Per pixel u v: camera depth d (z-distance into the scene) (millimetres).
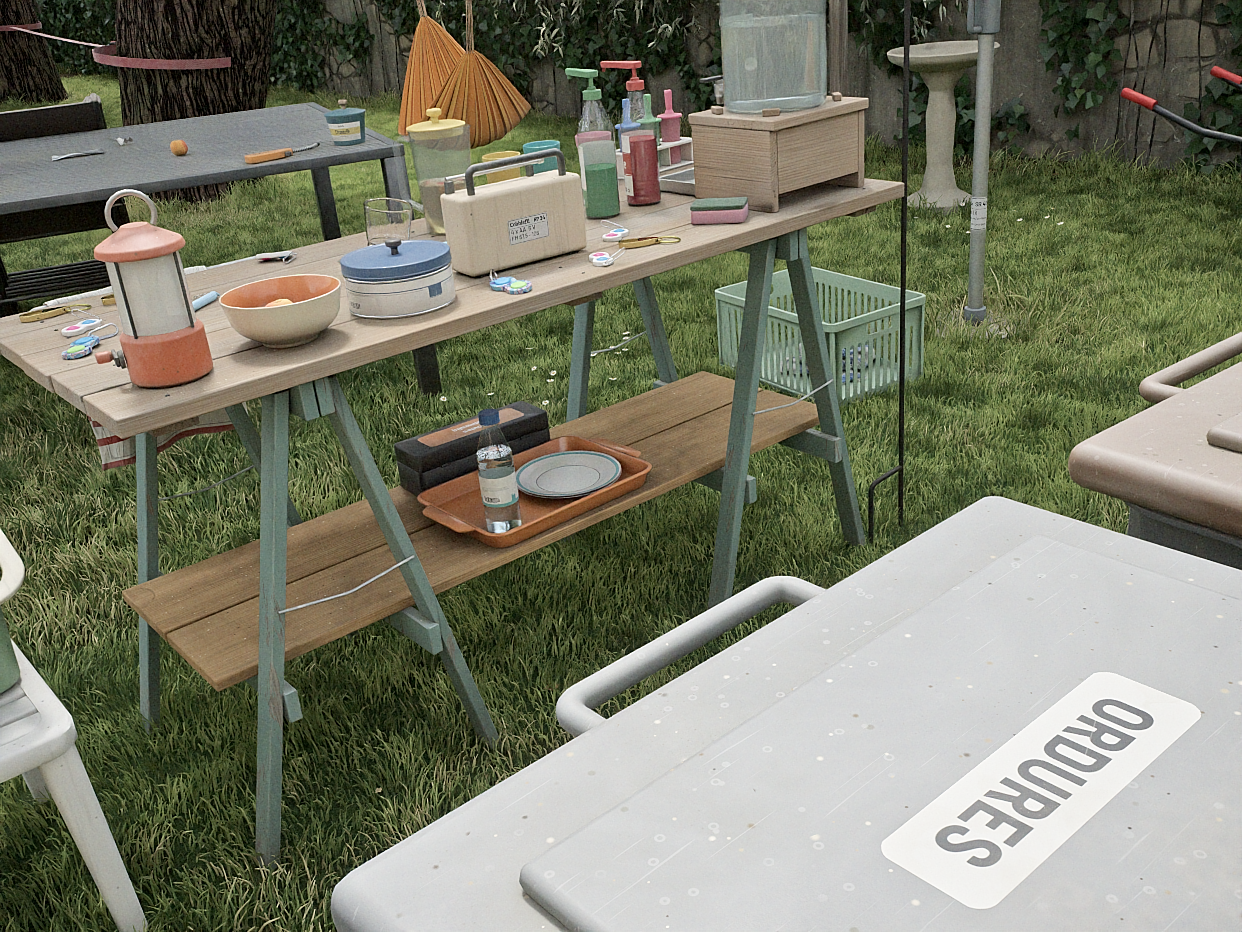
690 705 600
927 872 468
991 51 3525
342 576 2064
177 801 2031
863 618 659
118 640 2551
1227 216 4736
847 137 2241
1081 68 5799
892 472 2628
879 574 700
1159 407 882
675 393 2718
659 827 504
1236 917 438
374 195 6669
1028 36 5949
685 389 2736
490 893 495
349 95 10633
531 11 8802
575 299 1879
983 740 538
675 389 2741
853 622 656
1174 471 790
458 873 507
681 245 2021
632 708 603
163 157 3564
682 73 7766
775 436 2456
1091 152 5743
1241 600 623
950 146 5183
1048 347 3545
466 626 2430
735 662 631
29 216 4473
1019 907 449
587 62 8335
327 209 4627
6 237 4522
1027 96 6057
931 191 5246
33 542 2942
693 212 2134
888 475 2621
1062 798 499
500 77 5447
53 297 5139
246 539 2887
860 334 3304
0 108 12426
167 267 1531
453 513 2242
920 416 3253
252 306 1749
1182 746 523
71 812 1667
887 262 4556
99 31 15320
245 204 6798
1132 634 602
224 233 6105
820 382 2413
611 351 3909
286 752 2118
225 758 2078
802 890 465
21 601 2749
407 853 521
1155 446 823
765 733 555
